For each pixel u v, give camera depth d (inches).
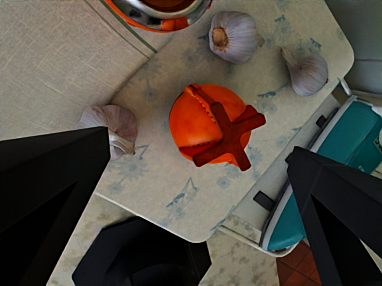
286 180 19.45
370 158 18.27
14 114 10.97
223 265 23.62
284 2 14.76
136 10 8.52
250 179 17.09
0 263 2.04
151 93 13.09
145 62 12.53
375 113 17.72
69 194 2.49
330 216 3.10
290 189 18.77
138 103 12.97
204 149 11.04
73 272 18.07
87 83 11.75
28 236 2.19
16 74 10.65
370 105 17.92
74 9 10.87
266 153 17.07
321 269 2.97
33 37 10.57
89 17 11.16
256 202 18.81
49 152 2.10
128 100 12.74
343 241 2.93
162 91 13.29
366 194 2.33
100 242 17.99
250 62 14.87
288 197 18.66
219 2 13.28
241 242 23.78
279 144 17.31
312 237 3.17
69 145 2.36
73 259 17.87
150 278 17.25
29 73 10.82
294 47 15.81
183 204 15.53
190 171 15.14
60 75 11.28
